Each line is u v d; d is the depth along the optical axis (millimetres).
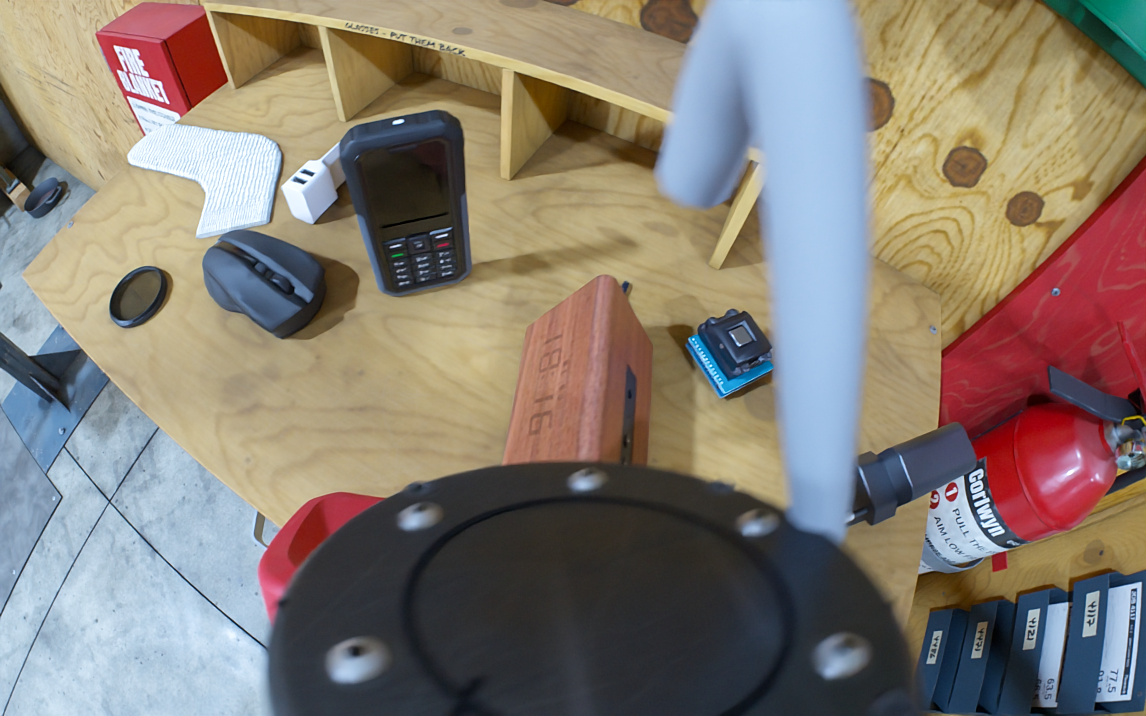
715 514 56
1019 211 290
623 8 334
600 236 371
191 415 270
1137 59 150
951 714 535
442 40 306
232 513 1060
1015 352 370
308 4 335
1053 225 278
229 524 1046
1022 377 383
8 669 684
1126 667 284
